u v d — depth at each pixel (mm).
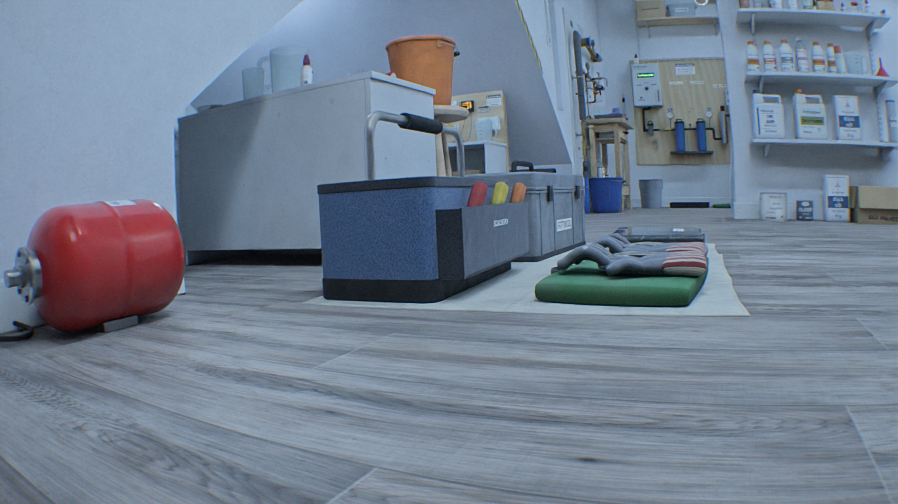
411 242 935
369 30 3583
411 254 938
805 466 291
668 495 293
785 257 1272
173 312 953
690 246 1005
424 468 359
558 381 518
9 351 656
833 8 2341
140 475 335
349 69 3943
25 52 770
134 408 465
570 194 1660
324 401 494
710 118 5123
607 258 913
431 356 629
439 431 420
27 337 738
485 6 3207
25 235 814
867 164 2588
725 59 2913
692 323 694
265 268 1600
